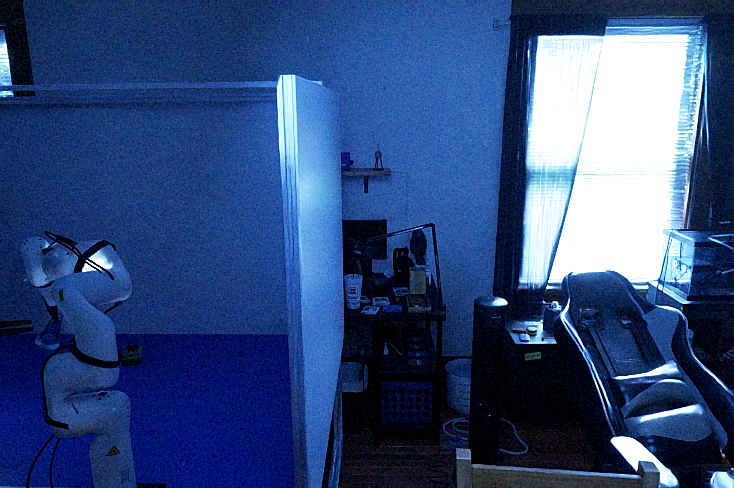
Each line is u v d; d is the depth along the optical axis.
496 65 3.050
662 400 2.022
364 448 2.840
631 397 1.995
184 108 2.260
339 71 3.073
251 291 2.441
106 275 1.292
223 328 2.486
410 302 2.767
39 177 2.344
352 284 2.670
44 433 1.733
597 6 2.949
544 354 2.915
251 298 2.449
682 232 3.044
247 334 2.490
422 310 2.651
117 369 1.288
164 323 2.488
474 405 2.451
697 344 3.128
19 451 1.641
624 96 3.088
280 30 3.027
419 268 2.798
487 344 2.351
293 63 3.067
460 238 3.286
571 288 2.411
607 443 1.906
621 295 2.402
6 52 3.093
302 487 1.253
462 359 3.319
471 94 3.089
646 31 3.007
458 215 3.254
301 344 1.162
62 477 1.523
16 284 2.462
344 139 3.161
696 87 3.083
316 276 1.378
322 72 3.076
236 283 2.434
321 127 1.508
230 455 1.618
